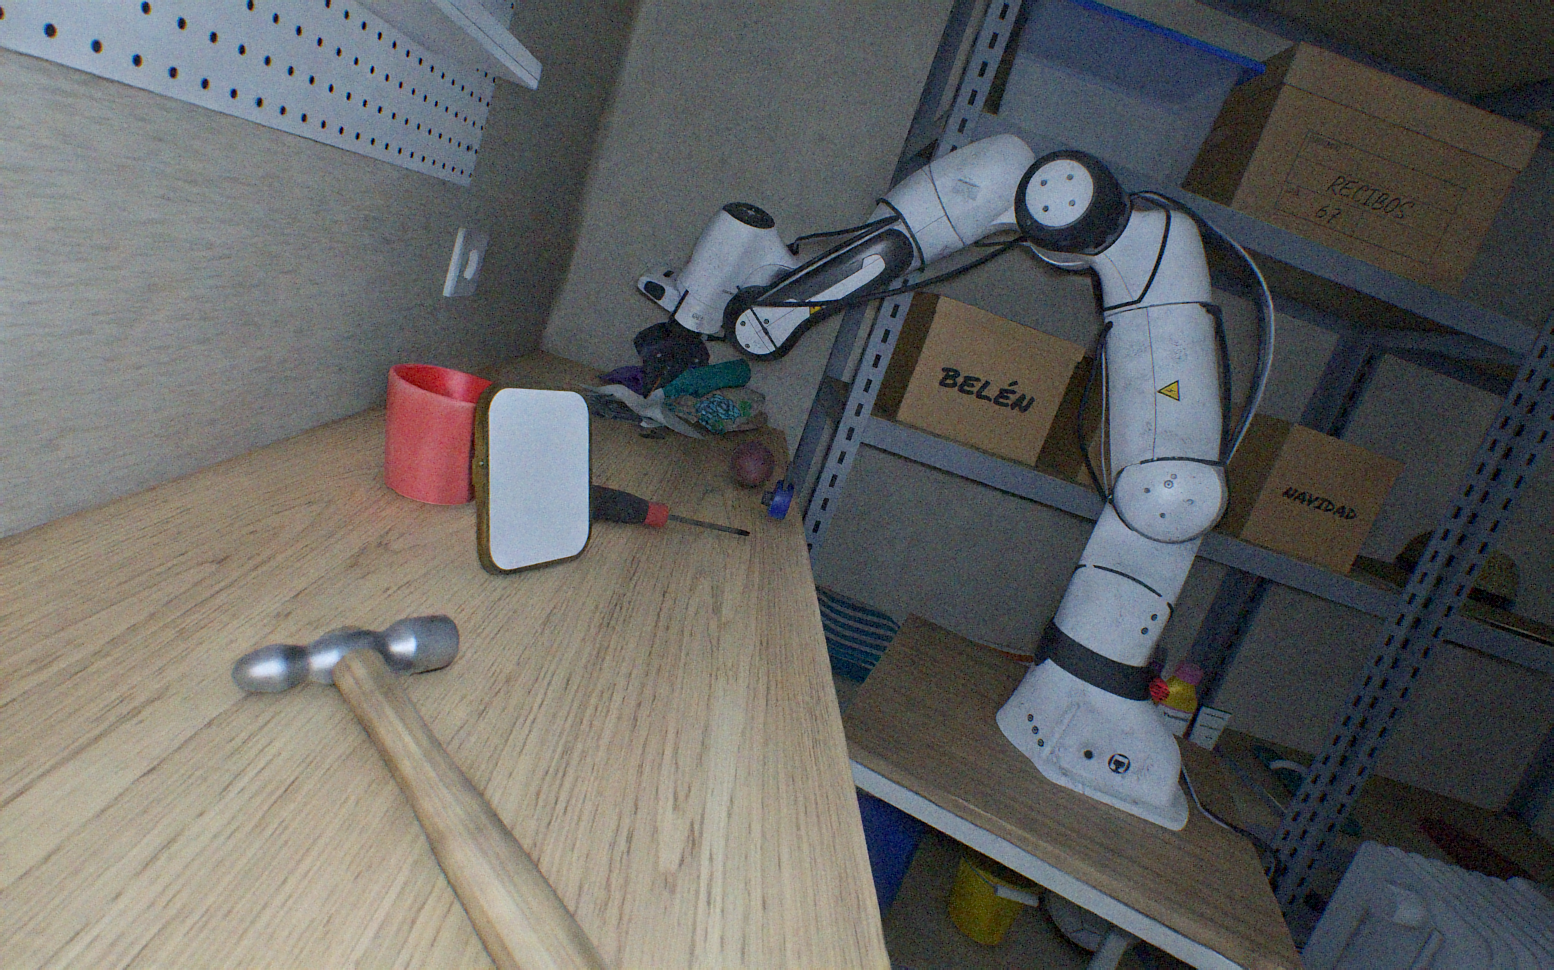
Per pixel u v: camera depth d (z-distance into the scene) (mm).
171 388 534
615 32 1345
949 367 1226
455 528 635
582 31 1165
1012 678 1108
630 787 412
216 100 461
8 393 411
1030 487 1223
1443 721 1810
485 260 1069
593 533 724
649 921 336
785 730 516
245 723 364
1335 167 1193
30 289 404
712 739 478
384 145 666
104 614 401
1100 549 915
